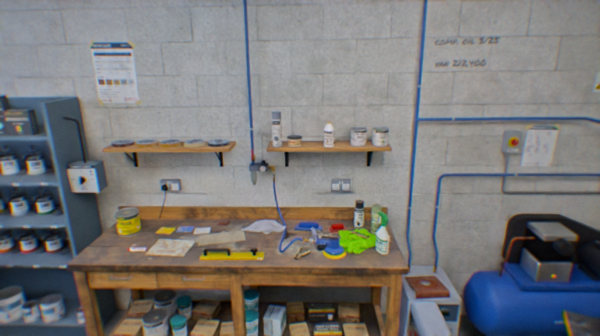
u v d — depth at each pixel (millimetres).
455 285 3021
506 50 2491
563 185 2741
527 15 2424
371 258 2322
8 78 2693
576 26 2430
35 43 2613
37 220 2695
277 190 2851
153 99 2691
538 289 2466
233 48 2565
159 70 2628
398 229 2901
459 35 2476
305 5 2465
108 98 2699
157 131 2759
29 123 2449
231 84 2636
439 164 2737
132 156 2823
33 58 2644
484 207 2817
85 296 2387
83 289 2372
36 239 2918
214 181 2852
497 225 2854
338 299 3108
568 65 2501
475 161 2718
